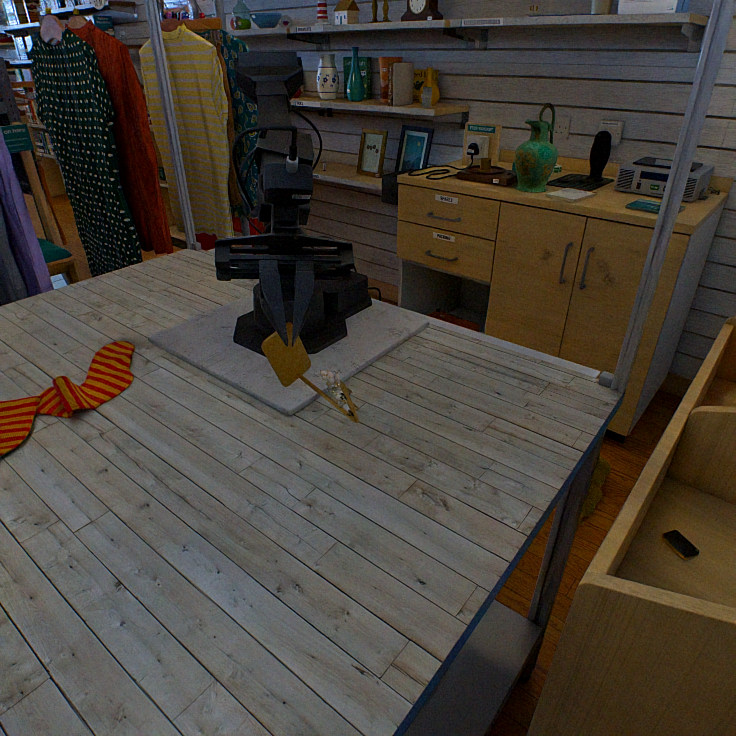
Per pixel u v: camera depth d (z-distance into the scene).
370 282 3.180
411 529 0.583
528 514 0.600
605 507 1.708
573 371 0.867
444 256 2.089
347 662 0.454
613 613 0.509
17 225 1.304
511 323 2.012
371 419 0.757
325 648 0.465
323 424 0.747
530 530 0.580
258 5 2.887
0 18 4.663
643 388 1.795
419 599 0.507
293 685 0.438
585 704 0.590
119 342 0.952
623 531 0.586
